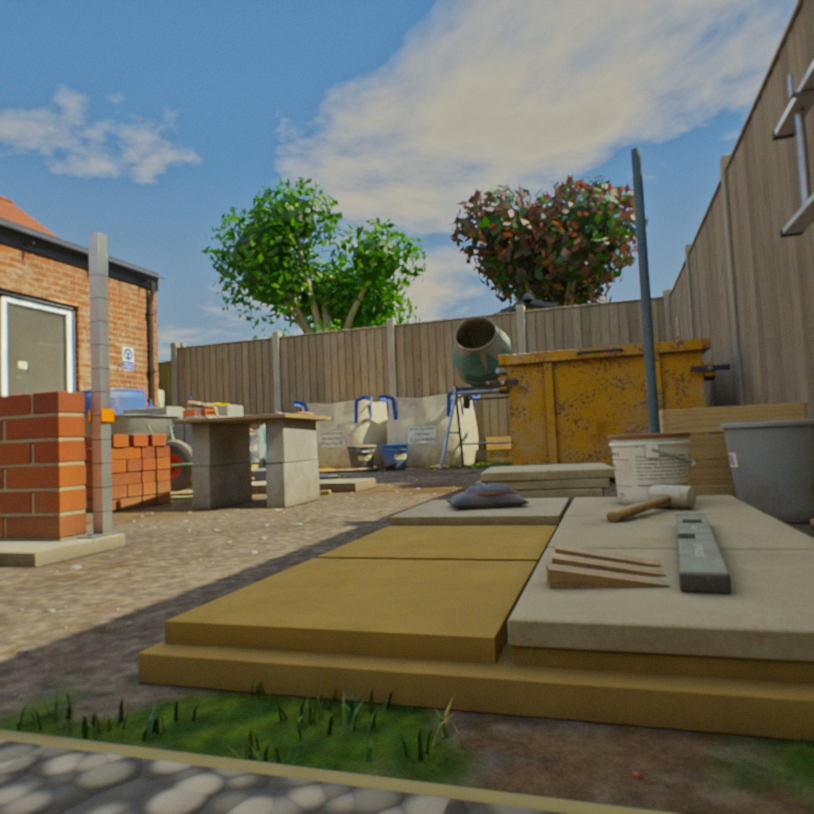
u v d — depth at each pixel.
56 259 7.329
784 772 0.527
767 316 3.014
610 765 0.550
